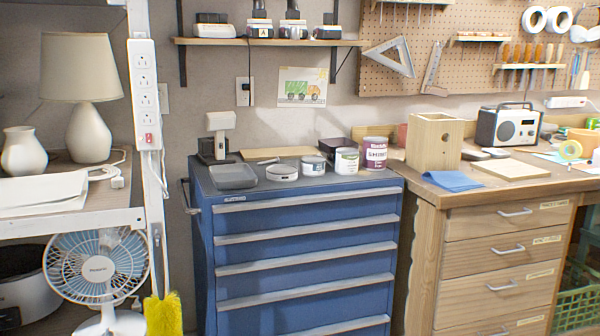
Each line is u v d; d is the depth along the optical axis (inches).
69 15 57.21
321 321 60.03
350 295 60.40
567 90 89.18
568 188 59.45
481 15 75.44
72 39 47.57
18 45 56.33
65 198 41.71
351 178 56.63
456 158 61.19
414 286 61.35
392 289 62.60
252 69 67.01
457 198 53.55
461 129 60.02
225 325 55.17
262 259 54.20
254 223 52.42
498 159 66.32
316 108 72.30
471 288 60.57
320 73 70.73
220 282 53.19
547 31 80.21
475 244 58.42
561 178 60.21
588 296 72.34
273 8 65.44
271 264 53.63
